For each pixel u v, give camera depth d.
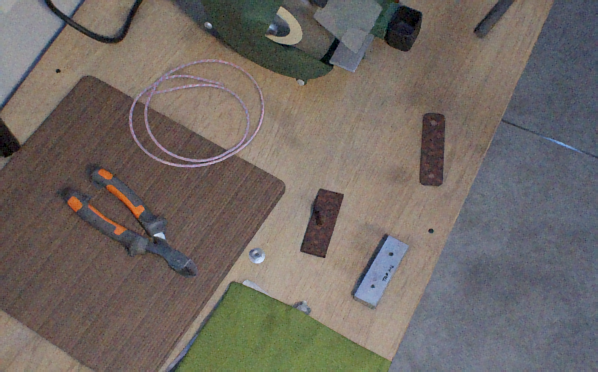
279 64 1.014
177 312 0.966
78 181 1.043
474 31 1.145
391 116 1.086
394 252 0.987
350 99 1.098
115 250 1.001
